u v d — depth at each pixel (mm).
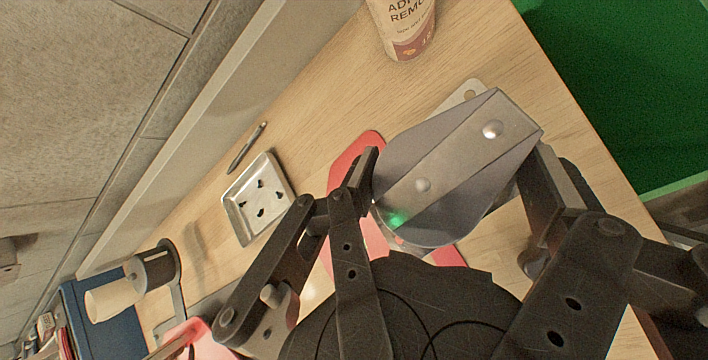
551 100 199
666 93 420
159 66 245
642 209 180
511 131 83
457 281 55
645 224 180
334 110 298
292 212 92
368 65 271
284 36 247
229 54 252
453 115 94
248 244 363
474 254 237
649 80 435
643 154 469
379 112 270
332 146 304
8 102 201
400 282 59
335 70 292
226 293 424
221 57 276
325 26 266
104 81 228
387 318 53
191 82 284
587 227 55
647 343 185
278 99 339
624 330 191
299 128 326
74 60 200
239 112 322
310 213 92
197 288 485
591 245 52
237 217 392
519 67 207
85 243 507
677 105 413
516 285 223
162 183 379
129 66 228
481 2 216
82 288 615
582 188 69
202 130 313
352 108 286
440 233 94
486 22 215
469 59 224
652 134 481
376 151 119
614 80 501
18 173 267
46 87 206
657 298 50
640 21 402
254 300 65
